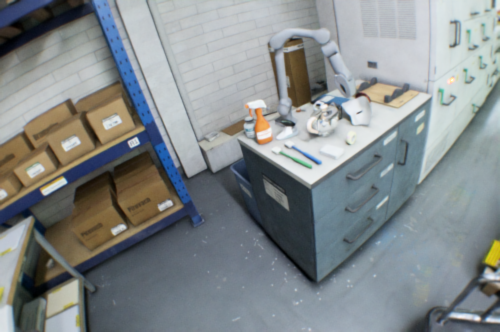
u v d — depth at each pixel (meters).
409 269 1.264
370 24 1.379
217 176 2.687
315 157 1.022
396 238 1.474
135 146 1.625
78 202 1.970
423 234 1.417
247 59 2.754
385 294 1.199
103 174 2.261
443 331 0.719
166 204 1.974
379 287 1.248
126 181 2.007
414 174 1.498
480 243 1.176
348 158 0.959
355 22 1.469
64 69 1.868
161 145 1.708
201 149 2.749
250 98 2.980
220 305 1.447
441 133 1.556
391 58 1.377
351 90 1.061
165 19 2.144
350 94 1.068
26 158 1.385
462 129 1.942
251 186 1.625
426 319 0.803
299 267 1.539
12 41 1.445
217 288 1.560
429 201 1.614
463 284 1.037
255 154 1.249
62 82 1.902
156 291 1.636
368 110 1.088
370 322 1.101
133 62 2.171
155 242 2.071
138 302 1.579
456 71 1.358
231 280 1.589
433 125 1.395
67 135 1.398
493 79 2.423
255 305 1.394
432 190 1.686
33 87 1.773
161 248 1.994
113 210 1.778
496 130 1.959
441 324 0.744
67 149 1.426
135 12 1.862
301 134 1.212
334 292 1.321
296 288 1.419
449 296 1.025
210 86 2.669
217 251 1.834
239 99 2.912
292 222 1.238
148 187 1.839
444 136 1.631
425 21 1.047
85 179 2.355
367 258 1.434
